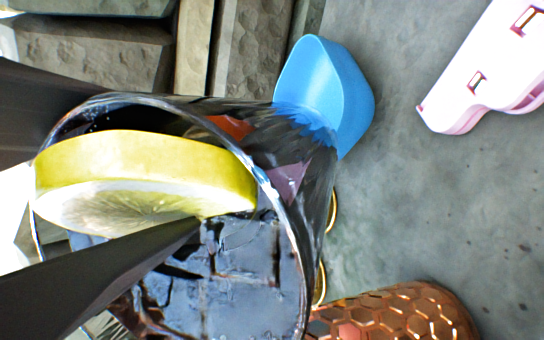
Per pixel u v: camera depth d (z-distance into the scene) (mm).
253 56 353
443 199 213
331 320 170
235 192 72
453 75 185
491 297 182
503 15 156
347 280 304
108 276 57
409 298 193
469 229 196
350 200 297
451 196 207
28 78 73
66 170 61
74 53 299
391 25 248
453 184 206
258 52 354
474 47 172
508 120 173
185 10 319
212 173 67
